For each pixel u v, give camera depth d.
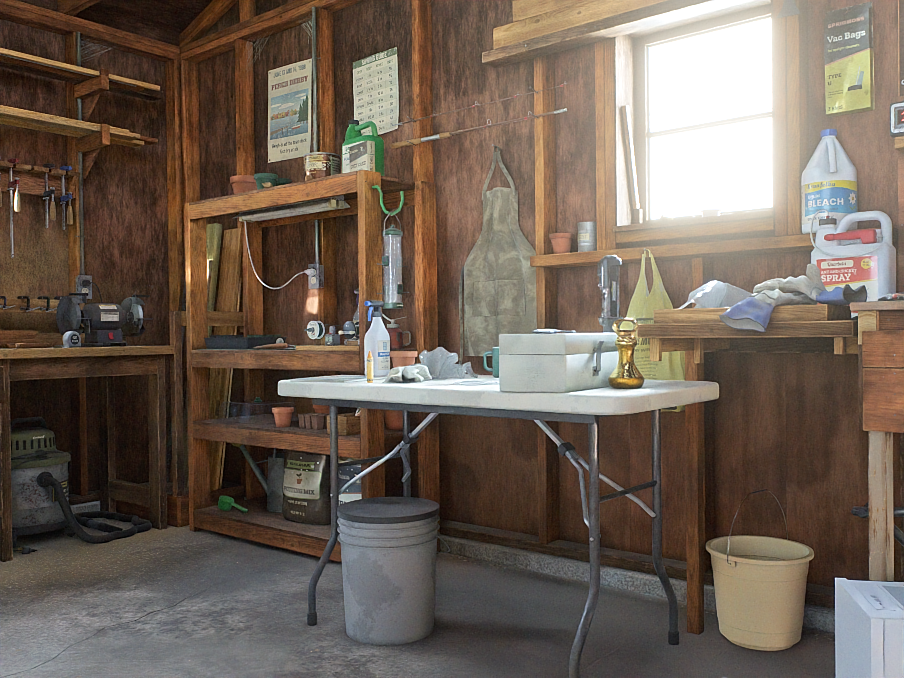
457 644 2.382
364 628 2.395
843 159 2.412
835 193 2.390
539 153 3.100
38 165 4.092
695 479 2.429
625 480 2.995
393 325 3.332
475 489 3.433
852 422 2.509
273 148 4.223
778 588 2.270
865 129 2.472
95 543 3.583
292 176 4.137
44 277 4.114
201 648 2.374
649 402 1.943
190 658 2.301
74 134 4.053
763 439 2.679
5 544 3.318
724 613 2.358
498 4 3.318
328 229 3.901
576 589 2.877
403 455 2.666
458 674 2.172
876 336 1.839
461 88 3.445
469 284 3.367
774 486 2.659
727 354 2.750
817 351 2.445
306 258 4.080
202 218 3.824
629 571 2.876
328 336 3.253
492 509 3.379
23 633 2.511
